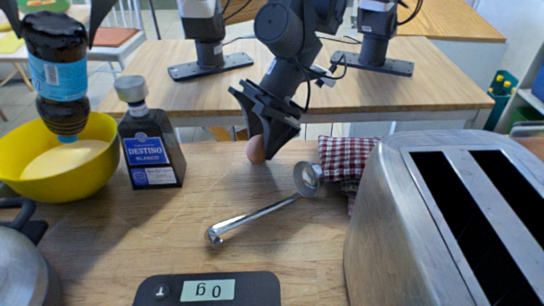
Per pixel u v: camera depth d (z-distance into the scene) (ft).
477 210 0.822
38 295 1.050
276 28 1.356
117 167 1.682
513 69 7.321
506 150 0.984
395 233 0.800
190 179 1.788
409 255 0.732
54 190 1.437
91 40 1.147
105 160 1.535
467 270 0.678
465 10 5.618
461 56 4.833
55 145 1.786
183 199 1.674
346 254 1.288
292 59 1.514
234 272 1.296
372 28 2.298
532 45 6.775
